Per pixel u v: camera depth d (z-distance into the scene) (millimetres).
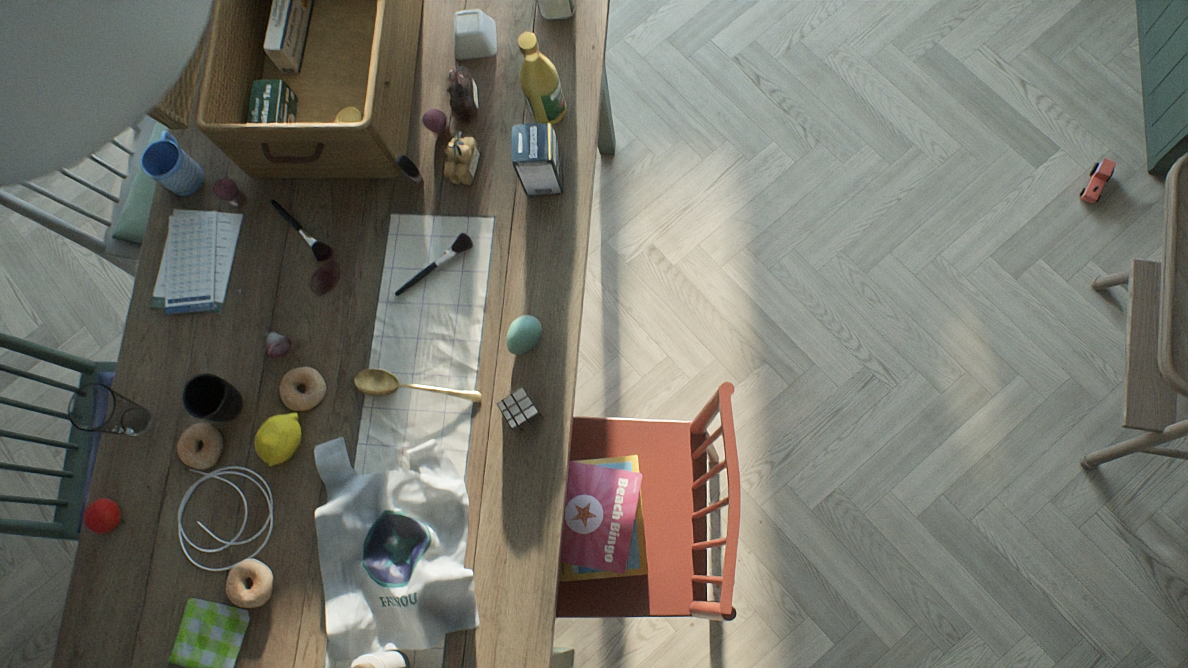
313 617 1691
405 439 1760
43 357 2043
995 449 2383
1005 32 2682
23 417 2656
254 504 1755
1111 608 2261
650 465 2000
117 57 854
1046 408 2398
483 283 1827
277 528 1739
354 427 1776
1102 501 2327
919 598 2308
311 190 1916
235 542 1740
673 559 1945
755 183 2633
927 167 2598
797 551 2364
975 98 2638
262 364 1827
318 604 1696
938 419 2416
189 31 894
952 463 2384
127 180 2302
